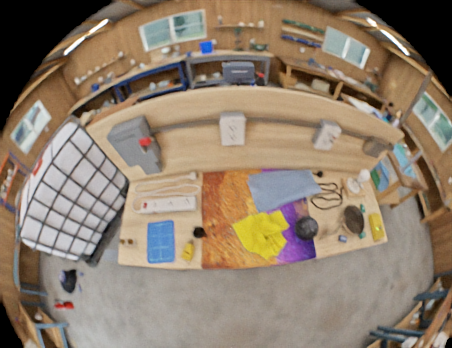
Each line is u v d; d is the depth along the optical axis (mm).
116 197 1321
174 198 624
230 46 1885
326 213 634
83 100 1713
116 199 1322
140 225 621
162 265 564
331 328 1144
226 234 606
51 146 618
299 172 697
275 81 2691
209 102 376
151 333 1154
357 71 1812
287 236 599
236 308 1282
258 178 686
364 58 1323
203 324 1222
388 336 702
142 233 609
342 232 601
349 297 1250
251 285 1357
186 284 1359
